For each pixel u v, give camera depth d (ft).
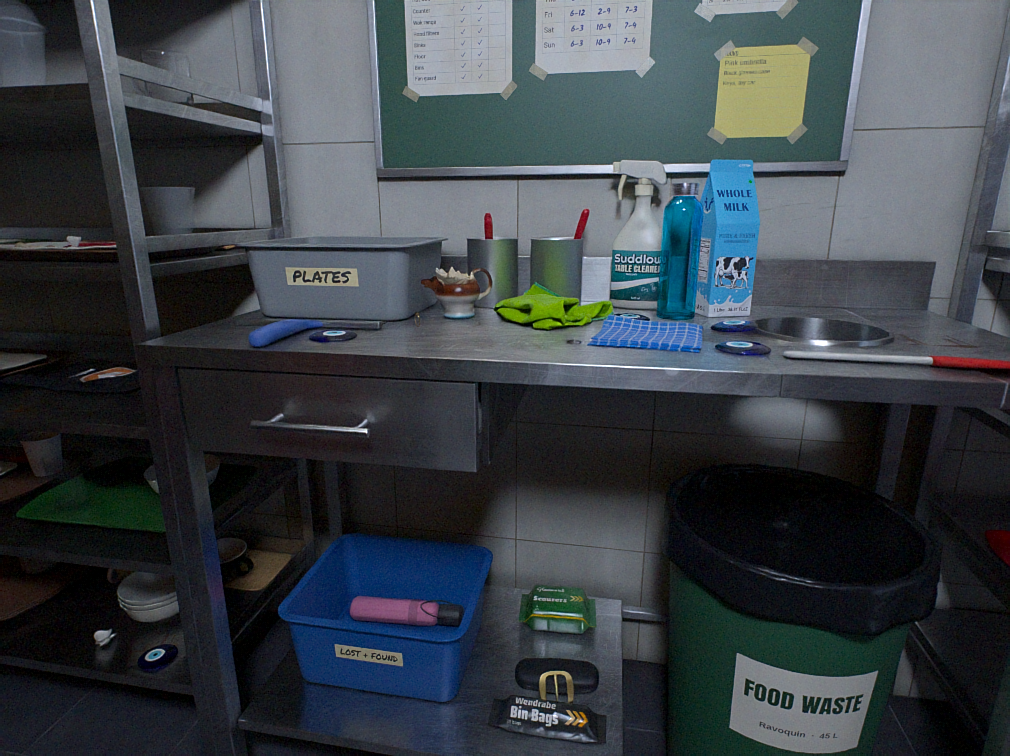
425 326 3.202
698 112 3.609
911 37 3.351
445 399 2.591
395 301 3.293
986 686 3.659
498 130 3.855
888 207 3.594
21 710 4.317
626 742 4.042
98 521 3.910
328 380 2.676
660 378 2.375
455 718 3.483
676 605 3.415
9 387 3.951
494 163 3.915
